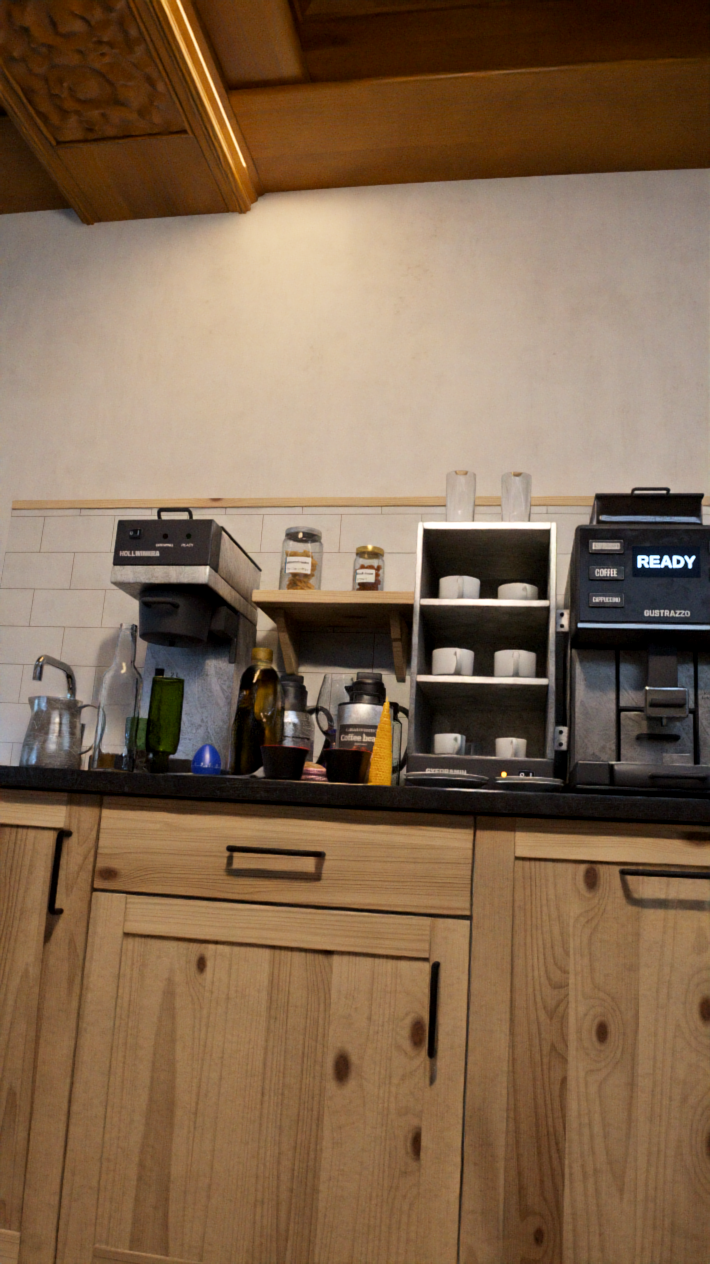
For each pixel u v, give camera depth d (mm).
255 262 2539
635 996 1394
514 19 2243
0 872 1607
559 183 2441
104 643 2335
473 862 1494
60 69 2114
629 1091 1364
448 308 2407
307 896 1504
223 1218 1415
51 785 1591
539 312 2361
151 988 1517
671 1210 1316
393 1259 1362
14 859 1609
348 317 2449
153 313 2555
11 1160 1488
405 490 2307
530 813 1450
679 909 1412
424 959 1458
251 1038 1473
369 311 2443
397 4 2290
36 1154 1477
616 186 2411
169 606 1894
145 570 1883
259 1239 1399
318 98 2238
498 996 1420
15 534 2452
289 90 2222
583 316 2338
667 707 1611
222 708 2018
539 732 2037
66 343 2581
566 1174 1351
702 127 2243
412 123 2301
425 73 2247
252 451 2403
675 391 2251
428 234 2469
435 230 2469
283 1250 1390
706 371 2250
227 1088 1460
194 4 2003
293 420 2405
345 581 2267
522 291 2383
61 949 1550
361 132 2342
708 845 1421
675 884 1422
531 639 2031
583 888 1443
